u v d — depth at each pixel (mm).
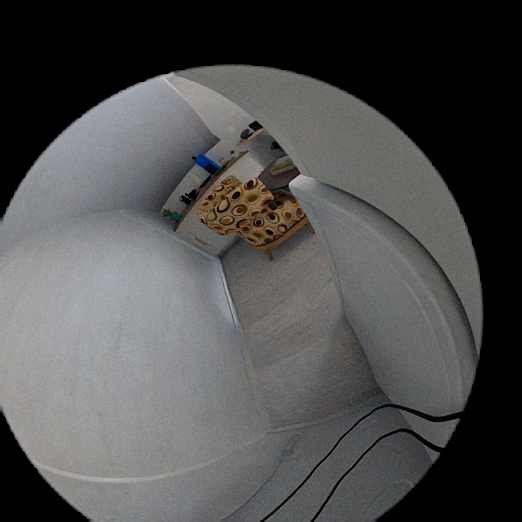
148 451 329
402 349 116
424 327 52
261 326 1172
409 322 82
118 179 555
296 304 993
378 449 119
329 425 488
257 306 1254
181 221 1303
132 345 566
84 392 289
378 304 165
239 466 380
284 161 591
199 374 753
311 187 141
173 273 1061
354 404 498
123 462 225
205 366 814
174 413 524
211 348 931
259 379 1049
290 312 1015
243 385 935
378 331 219
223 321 1190
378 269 114
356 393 538
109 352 461
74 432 159
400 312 99
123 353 512
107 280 600
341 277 321
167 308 846
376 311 188
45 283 264
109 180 486
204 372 784
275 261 1224
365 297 217
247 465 377
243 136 655
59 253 354
